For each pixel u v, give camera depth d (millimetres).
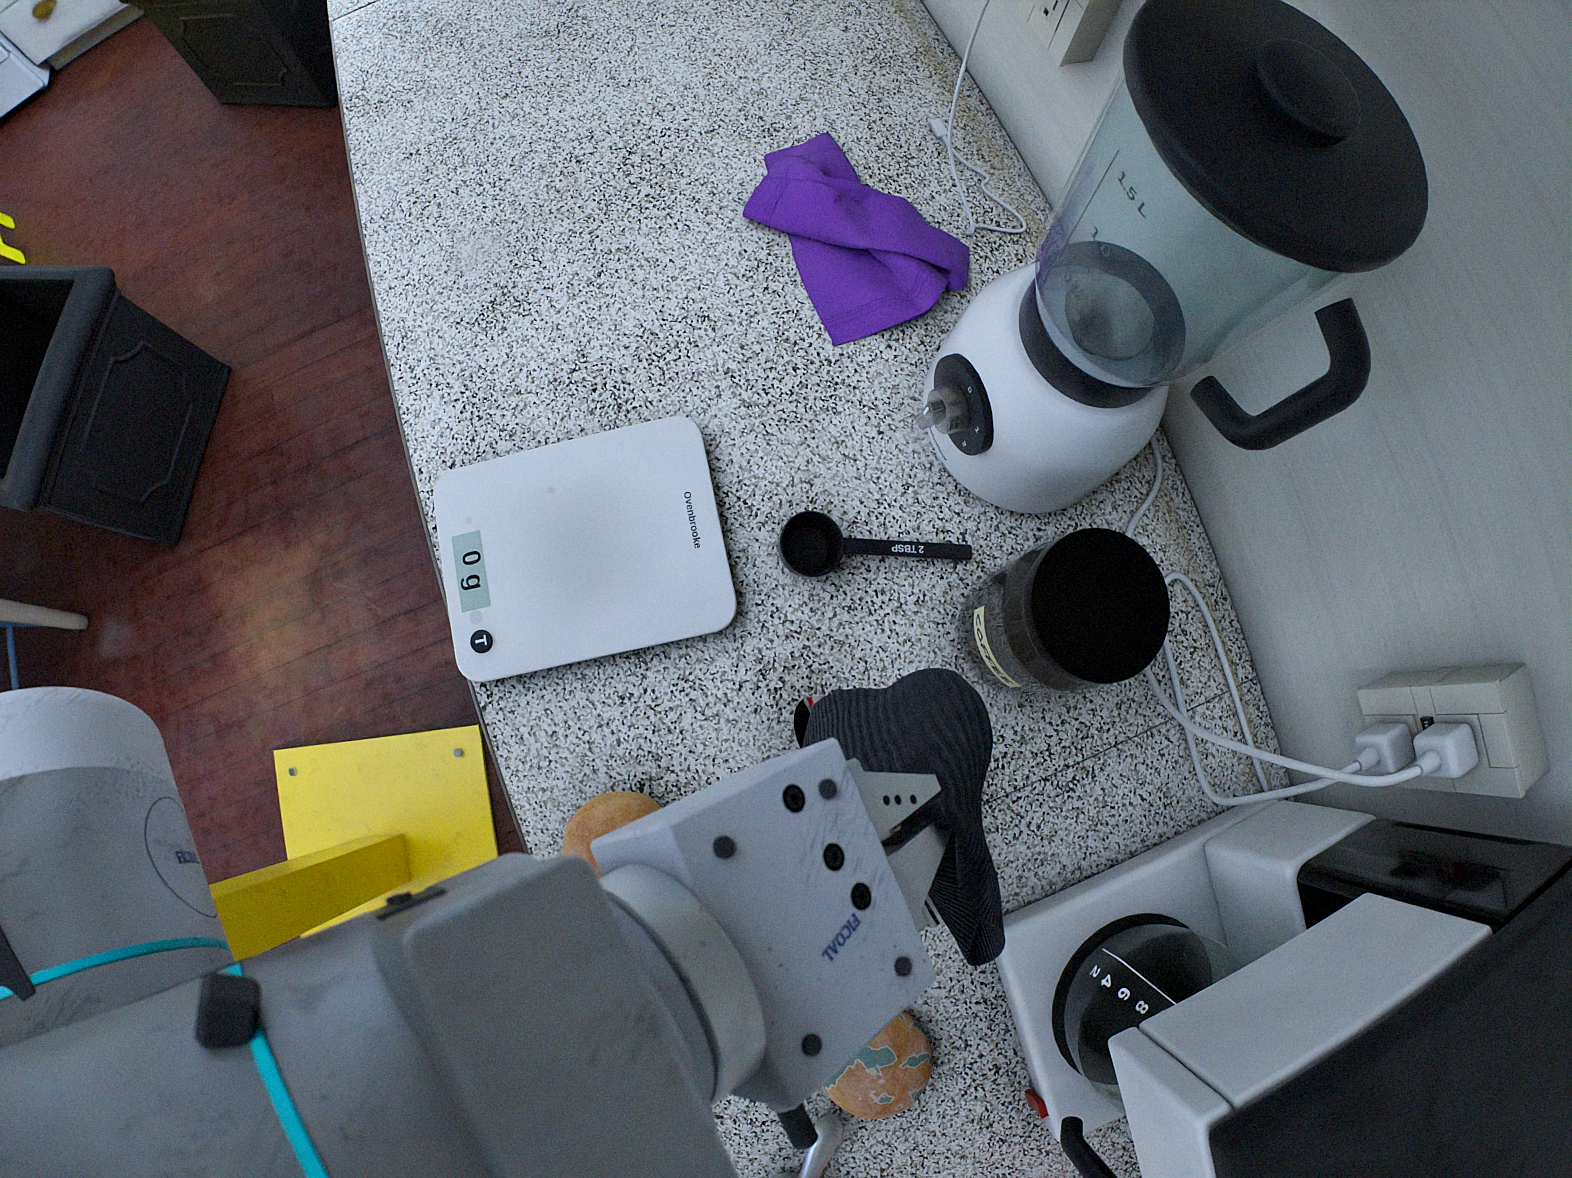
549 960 111
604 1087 108
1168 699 562
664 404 584
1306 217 215
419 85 623
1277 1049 250
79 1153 75
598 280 597
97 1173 74
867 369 589
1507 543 298
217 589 1483
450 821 1422
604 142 613
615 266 598
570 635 546
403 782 1430
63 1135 76
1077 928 503
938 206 608
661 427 563
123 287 1572
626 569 551
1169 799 553
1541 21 172
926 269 575
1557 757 291
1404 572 381
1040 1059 492
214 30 1328
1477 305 270
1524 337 250
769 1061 172
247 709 1455
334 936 134
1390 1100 213
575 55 626
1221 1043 273
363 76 626
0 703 162
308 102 1609
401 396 584
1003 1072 528
